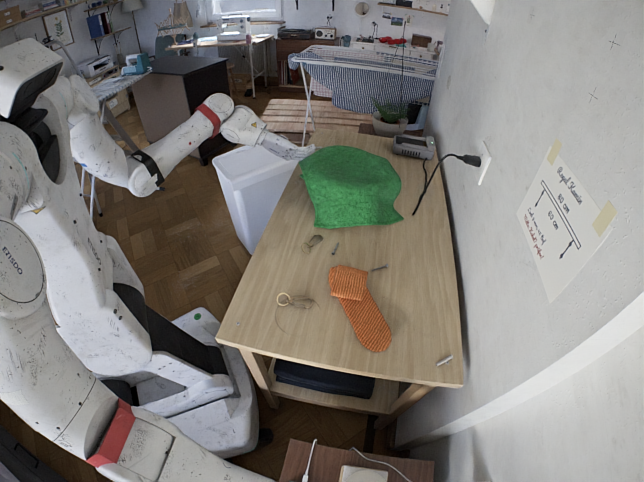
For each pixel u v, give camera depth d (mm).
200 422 805
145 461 248
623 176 237
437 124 1316
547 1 362
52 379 195
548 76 395
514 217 508
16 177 209
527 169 473
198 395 798
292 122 2764
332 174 819
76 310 397
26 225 287
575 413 302
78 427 208
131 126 3087
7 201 190
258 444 970
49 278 373
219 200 2120
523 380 377
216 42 3079
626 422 209
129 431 265
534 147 450
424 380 547
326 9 3171
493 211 610
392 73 1648
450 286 707
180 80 1872
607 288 249
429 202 931
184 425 793
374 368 566
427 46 3099
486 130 693
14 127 219
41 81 242
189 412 823
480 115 743
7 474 535
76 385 220
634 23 182
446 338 611
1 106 193
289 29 3265
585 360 302
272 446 1074
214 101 757
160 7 3322
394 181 852
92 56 3003
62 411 198
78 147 478
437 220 873
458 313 654
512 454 412
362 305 660
